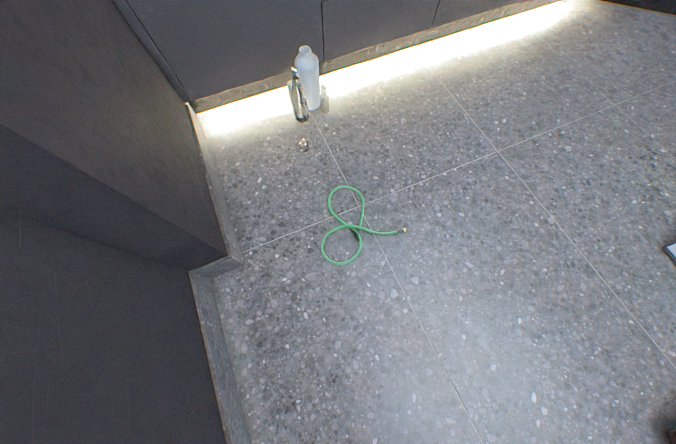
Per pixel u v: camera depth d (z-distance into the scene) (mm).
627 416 639
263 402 656
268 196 877
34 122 260
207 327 640
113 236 426
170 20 685
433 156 933
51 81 307
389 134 972
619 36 1169
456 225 832
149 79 649
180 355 513
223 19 731
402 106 1023
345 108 1022
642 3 1226
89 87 379
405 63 1115
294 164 925
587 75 1079
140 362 410
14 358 259
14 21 288
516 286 759
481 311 734
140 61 637
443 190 881
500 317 727
